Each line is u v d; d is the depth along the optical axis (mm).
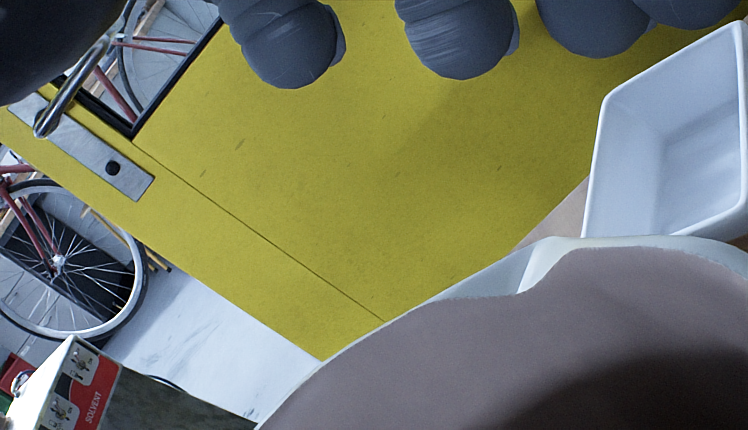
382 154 1082
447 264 1157
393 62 1037
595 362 122
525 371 130
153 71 4103
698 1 79
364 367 135
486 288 126
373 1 1004
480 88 1066
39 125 935
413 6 109
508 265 127
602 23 97
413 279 1158
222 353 3249
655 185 384
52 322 4731
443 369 133
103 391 1216
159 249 1087
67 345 1216
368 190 1098
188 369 3455
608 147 391
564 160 1122
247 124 1040
